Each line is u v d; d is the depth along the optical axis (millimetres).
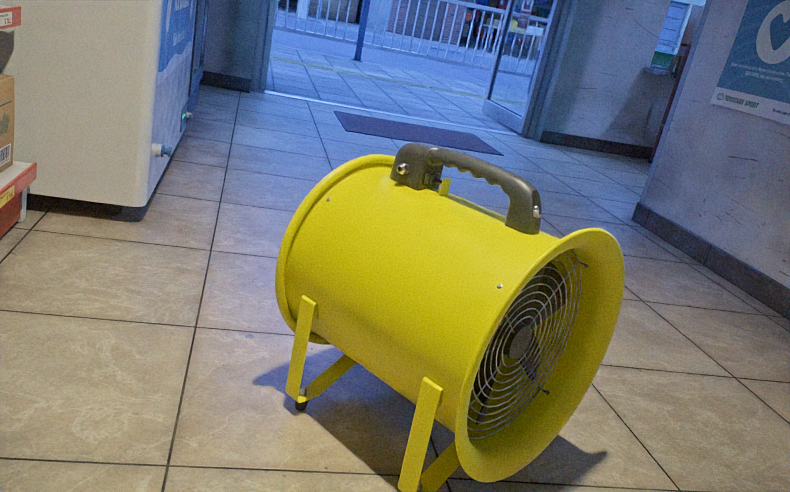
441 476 967
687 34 4468
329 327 1037
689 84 2641
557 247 832
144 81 1612
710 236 2417
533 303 1013
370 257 963
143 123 1646
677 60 4463
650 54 4432
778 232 2125
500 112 5001
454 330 852
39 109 1595
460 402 805
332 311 1011
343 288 985
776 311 2080
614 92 4480
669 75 4375
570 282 1012
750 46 2334
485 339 789
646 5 4317
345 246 996
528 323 1002
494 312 829
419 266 914
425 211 982
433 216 970
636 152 4645
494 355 998
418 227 957
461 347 843
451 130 4229
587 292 1042
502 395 1087
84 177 1664
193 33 2491
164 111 1881
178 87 2181
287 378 1094
